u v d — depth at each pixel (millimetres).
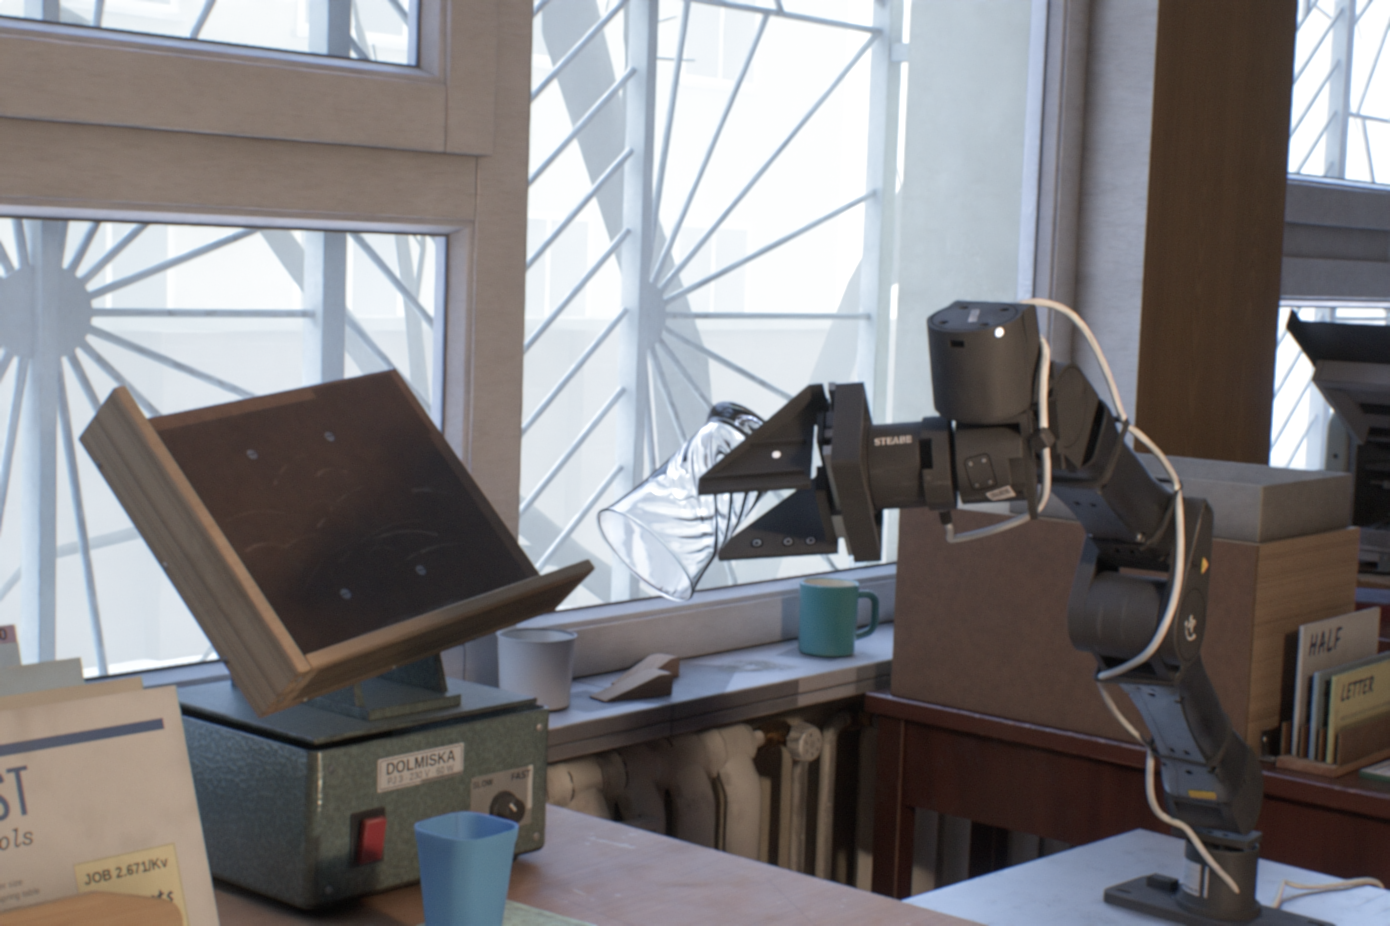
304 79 2175
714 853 1851
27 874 1345
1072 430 1414
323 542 1742
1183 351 3433
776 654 2798
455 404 2420
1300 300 3981
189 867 1433
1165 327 3381
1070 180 3350
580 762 2511
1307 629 2381
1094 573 1591
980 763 2636
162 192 2082
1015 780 2603
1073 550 2522
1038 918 1781
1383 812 2276
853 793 3124
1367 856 2311
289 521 1733
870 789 3058
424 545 1815
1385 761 2435
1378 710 2446
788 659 2766
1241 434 3615
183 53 2069
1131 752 2473
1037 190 3333
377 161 2283
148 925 1370
